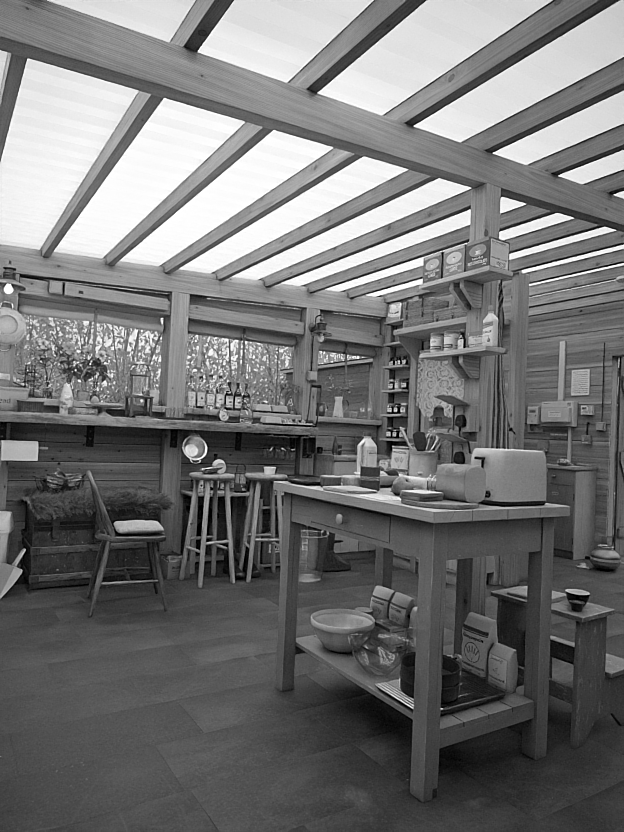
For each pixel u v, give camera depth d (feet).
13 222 12.574
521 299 15.344
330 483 7.912
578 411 20.427
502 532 6.597
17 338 13.612
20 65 6.442
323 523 7.742
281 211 11.848
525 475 6.754
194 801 5.816
